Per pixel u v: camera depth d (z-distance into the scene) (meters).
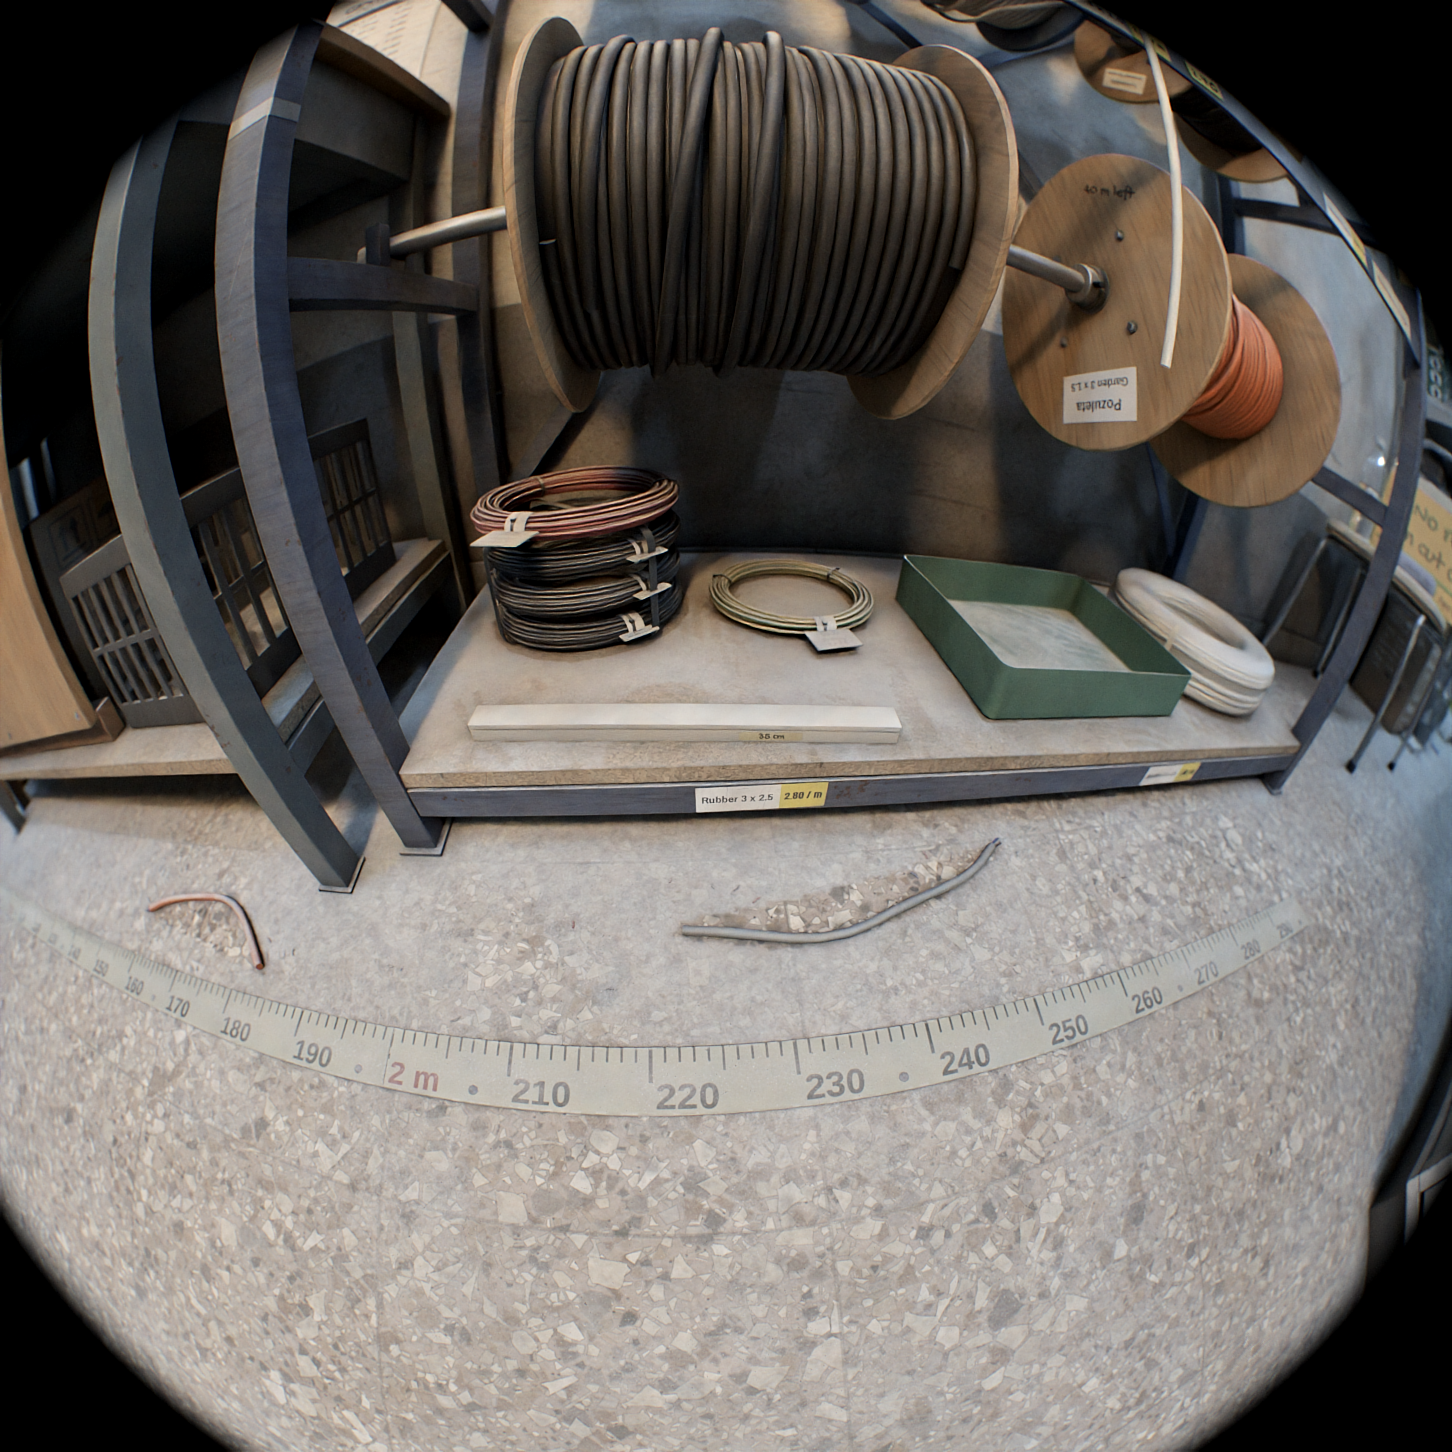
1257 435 0.278
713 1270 0.212
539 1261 0.207
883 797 0.426
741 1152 0.273
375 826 0.462
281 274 0.132
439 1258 0.195
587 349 0.291
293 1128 0.237
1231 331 0.192
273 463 0.198
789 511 0.699
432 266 0.397
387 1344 0.130
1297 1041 0.236
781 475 0.661
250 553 0.625
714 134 0.135
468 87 0.170
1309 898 0.356
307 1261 0.160
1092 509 0.673
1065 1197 0.217
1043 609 0.629
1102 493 0.650
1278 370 0.196
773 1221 0.237
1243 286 0.176
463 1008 0.337
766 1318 0.185
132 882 0.360
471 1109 0.281
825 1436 0.107
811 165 0.152
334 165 0.156
